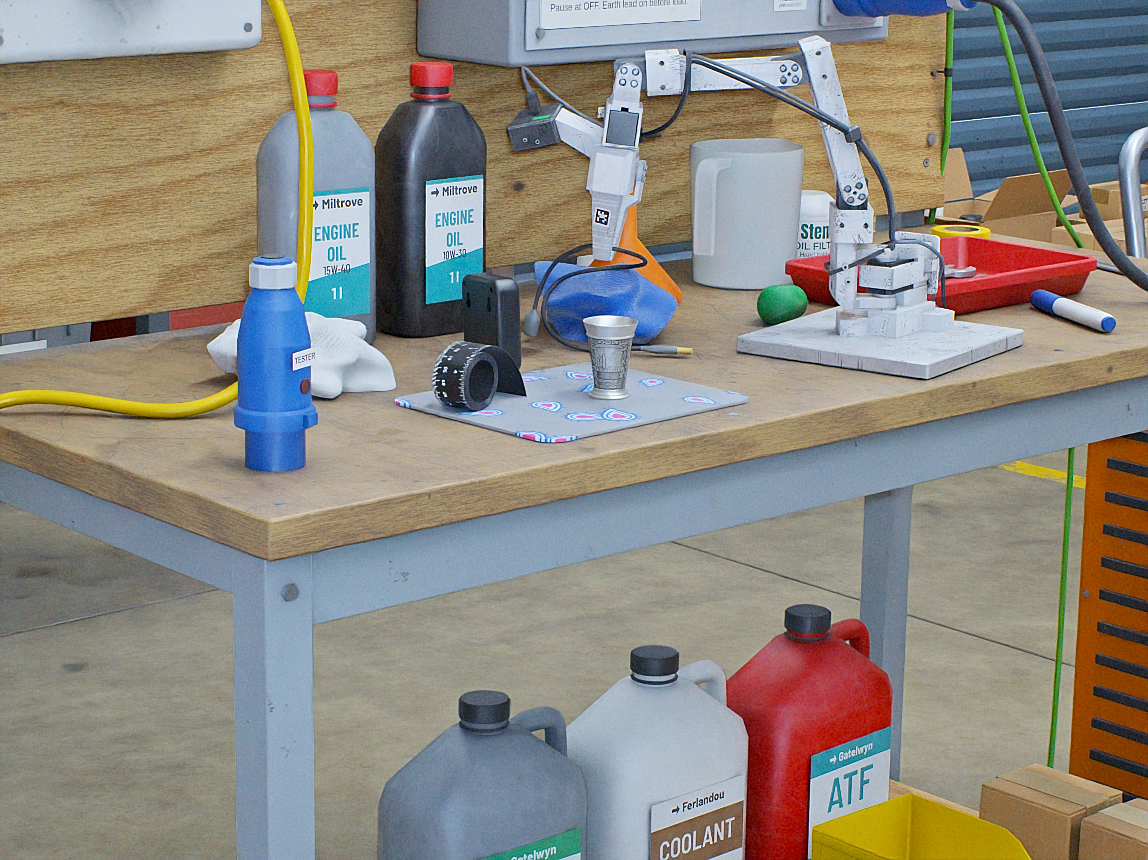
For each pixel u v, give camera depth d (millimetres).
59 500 1987
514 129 2276
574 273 2366
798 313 2435
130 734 3815
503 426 2008
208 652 4183
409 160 2303
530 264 6521
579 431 1996
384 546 1855
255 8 2284
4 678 4048
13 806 3540
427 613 4397
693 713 2639
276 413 1862
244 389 1868
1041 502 5147
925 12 2542
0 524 4896
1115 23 7892
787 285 2438
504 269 6443
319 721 3879
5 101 2197
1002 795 2847
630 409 2070
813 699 2738
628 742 2593
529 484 1901
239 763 1841
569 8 2394
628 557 4737
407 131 2307
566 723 3884
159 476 1860
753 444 2048
